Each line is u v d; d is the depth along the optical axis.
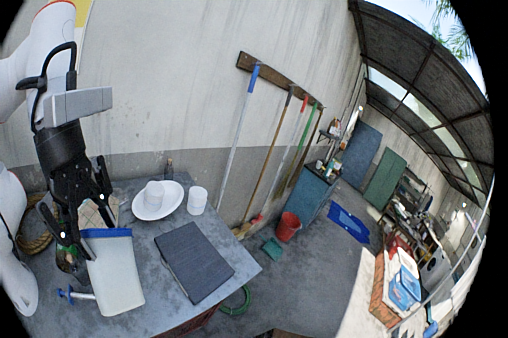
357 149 4.578
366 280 1.468
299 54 0.880
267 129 1.041
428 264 1.252
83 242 0.122
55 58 0.064
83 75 0.288
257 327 0.936
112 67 0.348
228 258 0.448
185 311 0.276
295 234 2.061
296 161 1.673
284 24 0.681
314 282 1.424
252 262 0.458
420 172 2.788
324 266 1.650
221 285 0.366
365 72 2.401
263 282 1.340
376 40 1.202
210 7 0.438
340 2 0.854
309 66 1.014
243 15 0.532
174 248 0.397
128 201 0.479
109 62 0.333
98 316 0.160
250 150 1.029
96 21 0.228
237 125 0.847
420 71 0.800
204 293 0.318
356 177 4.675
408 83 1.238
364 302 1.152
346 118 2.615
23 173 0.184
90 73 0.303
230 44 0.580
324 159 2.635
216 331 0.845
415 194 2.944
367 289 1.328
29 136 0.186
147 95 0.479
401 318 0.594
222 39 0.546
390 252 1.629
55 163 0.091
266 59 0.741
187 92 0.578
